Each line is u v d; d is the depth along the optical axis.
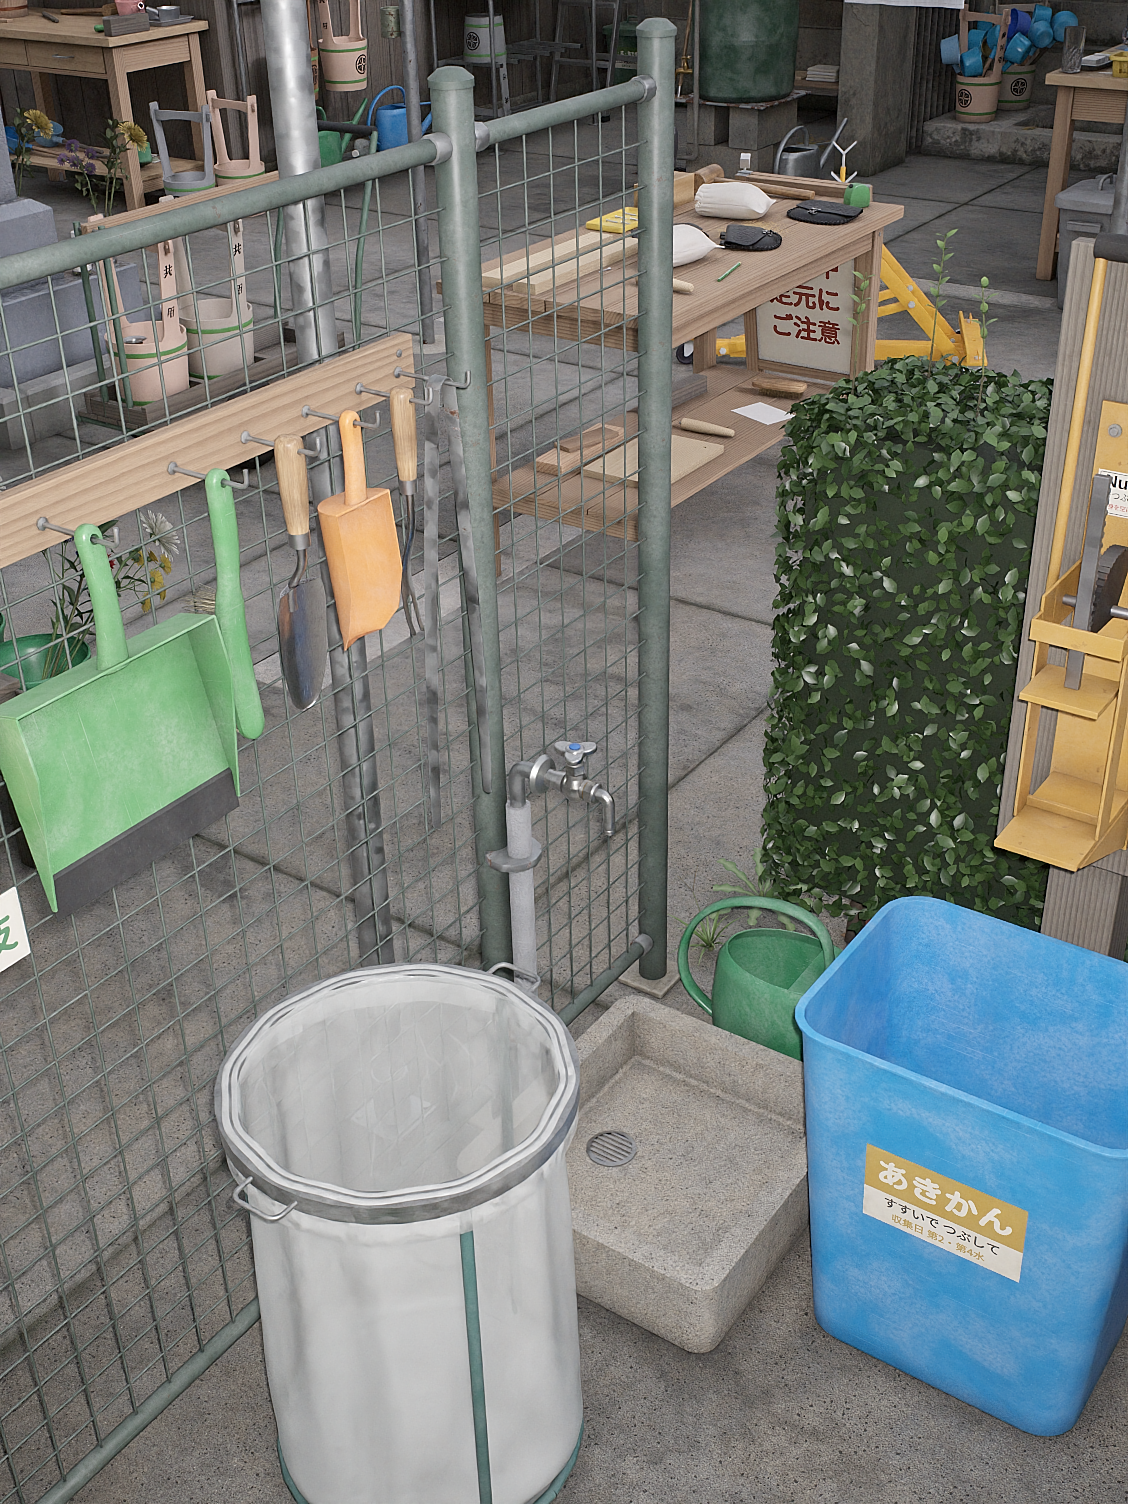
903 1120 1.958
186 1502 2.053
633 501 4.066
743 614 4.113
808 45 9.646
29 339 5.356
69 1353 2.250
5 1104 2.671
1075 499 1.884
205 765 1.701
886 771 2.616
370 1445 2.070
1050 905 2.167
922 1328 2.121
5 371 5.314
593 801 2.190
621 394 5.538
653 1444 2.107
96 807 1.598
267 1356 2.237
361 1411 2.113
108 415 4.857
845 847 2.741
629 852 3.238
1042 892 2.559
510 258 4.098
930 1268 2.057
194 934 3.046
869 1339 2.194
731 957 2.708
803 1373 2.193
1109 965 2.079
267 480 4.955
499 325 3.949
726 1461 2.083
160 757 1.654
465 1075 2.470
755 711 3.699
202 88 7.803
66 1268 2.377
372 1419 2.102
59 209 8.045
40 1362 2.238
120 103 7.450
